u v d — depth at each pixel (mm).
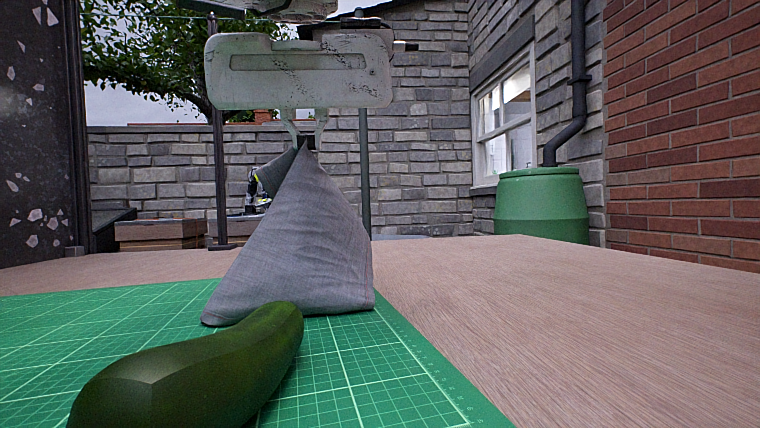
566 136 1902
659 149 1521
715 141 1303
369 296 338
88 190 934
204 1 901
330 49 345
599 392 187
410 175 3591
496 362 225
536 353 237
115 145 3281
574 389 191
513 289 407
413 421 163
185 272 601
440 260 628
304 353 243
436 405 175
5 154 743
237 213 3413
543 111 2361
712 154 1310
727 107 1256
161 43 4397
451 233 3652
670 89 1463
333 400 183
